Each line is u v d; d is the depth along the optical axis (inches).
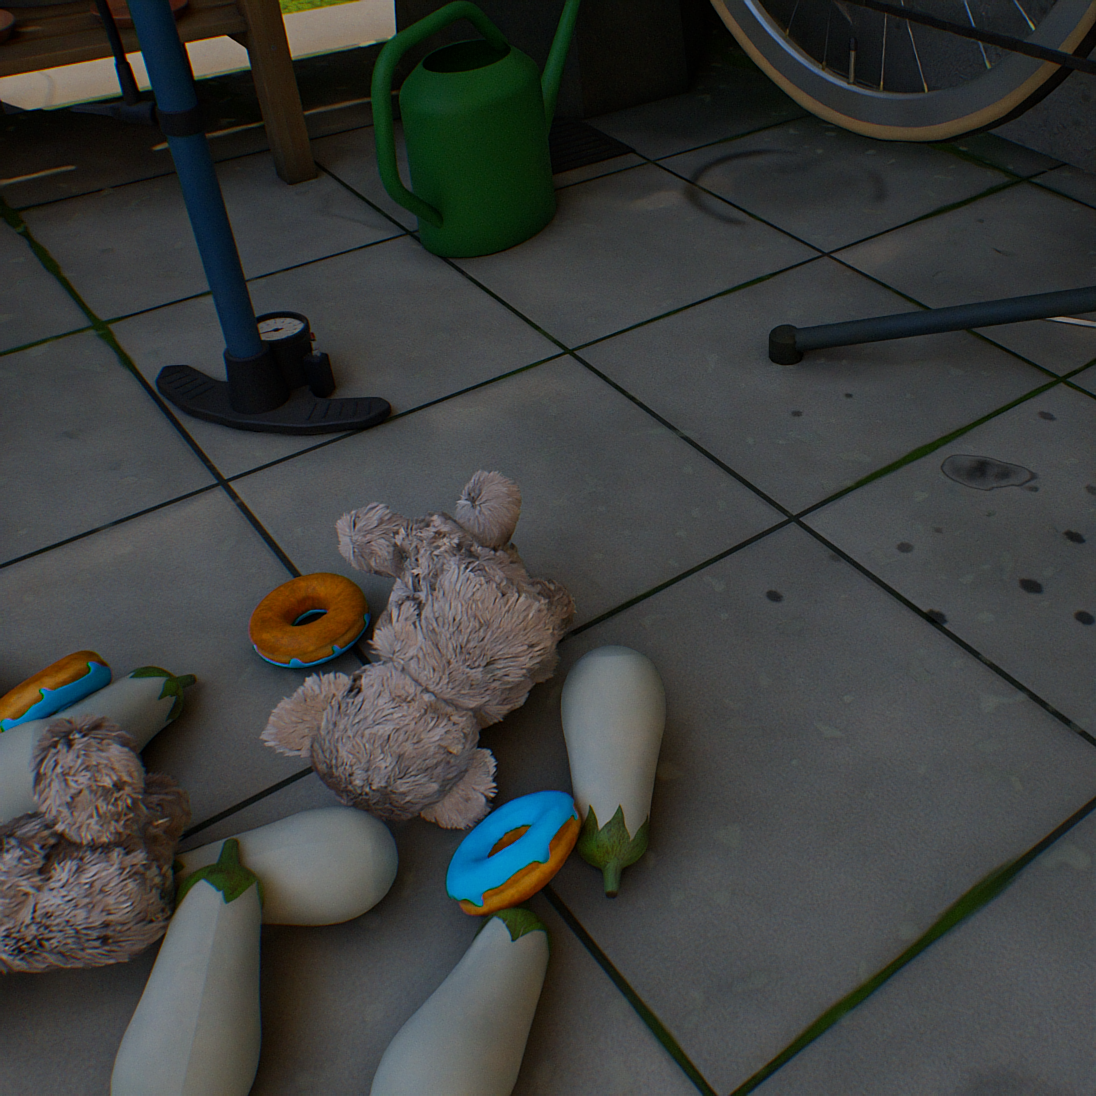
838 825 35.77
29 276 61.86
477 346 57.08
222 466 49.30
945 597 43.73
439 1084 26.69
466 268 63.30
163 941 29.32
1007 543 46.20
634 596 43.51
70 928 28.17
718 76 87.38
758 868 34.55
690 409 53.14
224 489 48.09
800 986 31.71
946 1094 29.53
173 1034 27.27
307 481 48.59
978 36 41.16
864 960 32.33
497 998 28.77
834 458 50.40
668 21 81.18
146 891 29.25
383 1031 30.57
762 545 45.88
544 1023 30.80
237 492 47.95
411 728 32.76
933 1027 30.88
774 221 68.38
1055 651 41.64
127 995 31.22
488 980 29.10
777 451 50.73
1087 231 67.99
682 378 55.14
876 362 56.50
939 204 70.54
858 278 63.10
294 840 31.69
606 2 77.75
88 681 36.18
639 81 81.55
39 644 41.15
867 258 64.93
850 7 84.99
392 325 58.51
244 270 62.74
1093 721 39.15
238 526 46.29
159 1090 26.74
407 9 81.59
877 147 77.27
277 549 45.26
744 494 48.36
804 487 48.79
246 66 87.49
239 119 79.33
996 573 44.82
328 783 33.09
